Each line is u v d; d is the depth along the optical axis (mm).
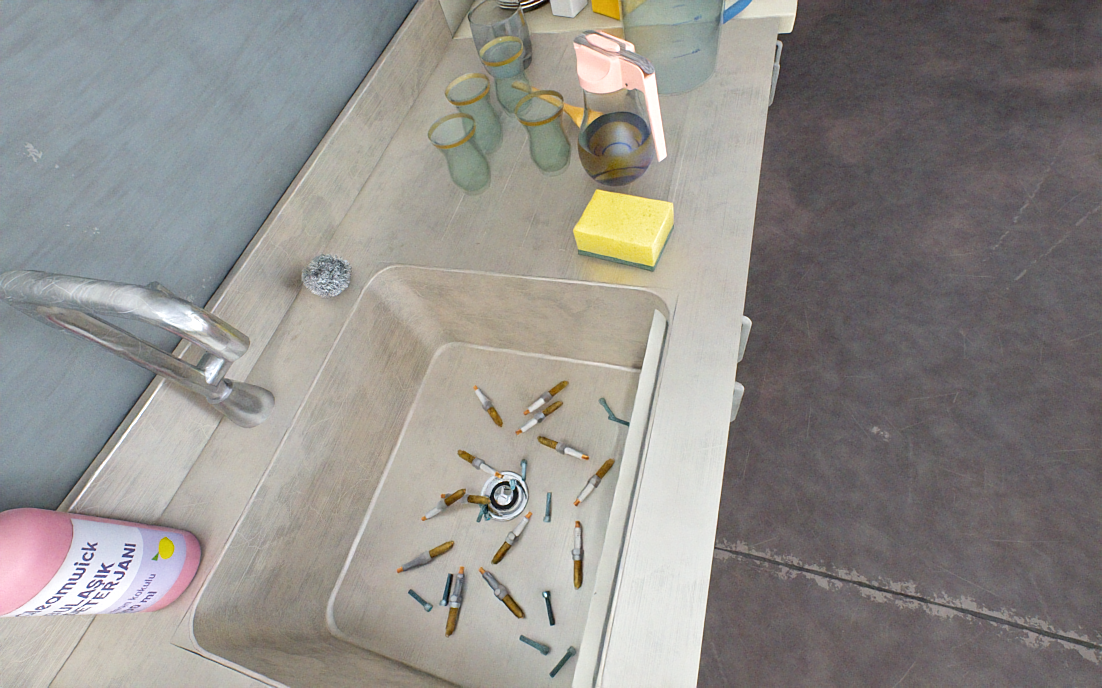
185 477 512
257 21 535
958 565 1057
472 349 757
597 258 542
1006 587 1024
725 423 424
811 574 1101
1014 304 1307
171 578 432
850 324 1372
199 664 416
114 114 428
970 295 1343
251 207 556
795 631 1056
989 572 1041
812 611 1067
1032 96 1631
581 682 379
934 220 1479
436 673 548
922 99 1725
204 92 493
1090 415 1147
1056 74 1654
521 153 658
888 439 1206
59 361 416
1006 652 977
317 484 565
